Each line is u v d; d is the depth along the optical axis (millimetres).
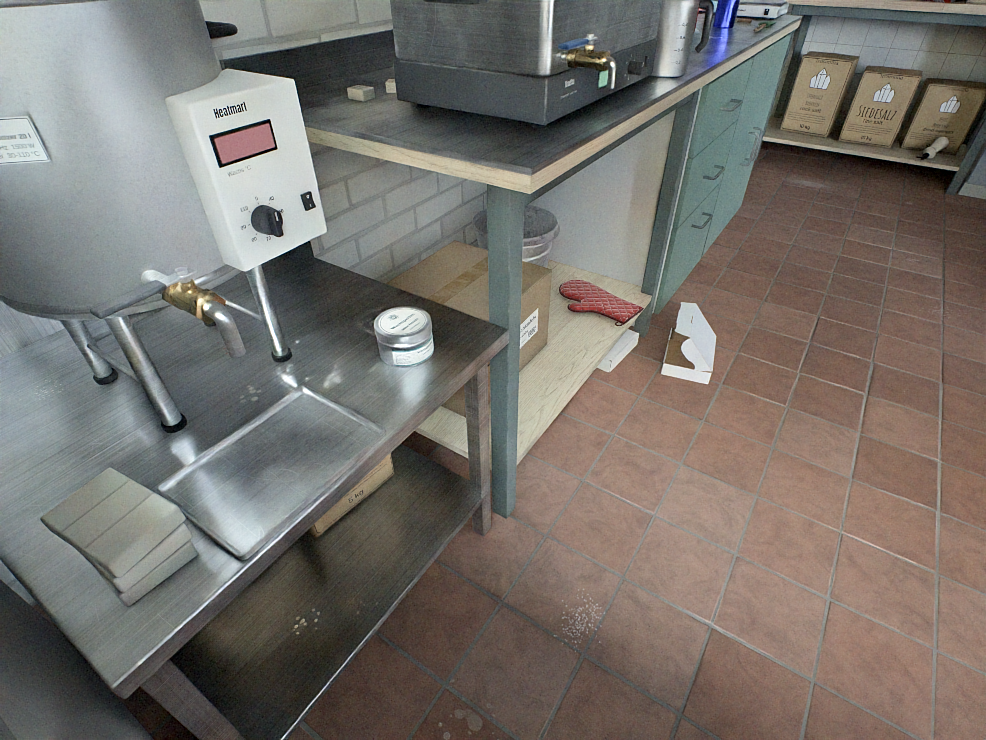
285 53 1110
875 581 1229
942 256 2461
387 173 1498
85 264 569
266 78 615
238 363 872
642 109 1051
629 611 1179
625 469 1491
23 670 567
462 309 1319
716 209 2183
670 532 1334
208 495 663
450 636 1140
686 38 1204
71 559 598
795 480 1457
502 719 1018
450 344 909
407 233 1664
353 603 1033
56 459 713
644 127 1225
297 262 1139
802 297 2188
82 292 586
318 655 958
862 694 1045
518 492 1432
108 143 521
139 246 582
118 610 553
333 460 706
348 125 946
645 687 1060
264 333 937
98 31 480
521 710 1030
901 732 995
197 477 685
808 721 1011
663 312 2104
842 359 1870
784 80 3611
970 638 1127
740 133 2054
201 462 702
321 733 1000
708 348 1781
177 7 541
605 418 1648
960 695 1043
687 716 1019
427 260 1518
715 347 1926
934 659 1097
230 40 1025
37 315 608
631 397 1722
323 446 725
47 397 809
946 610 1174
